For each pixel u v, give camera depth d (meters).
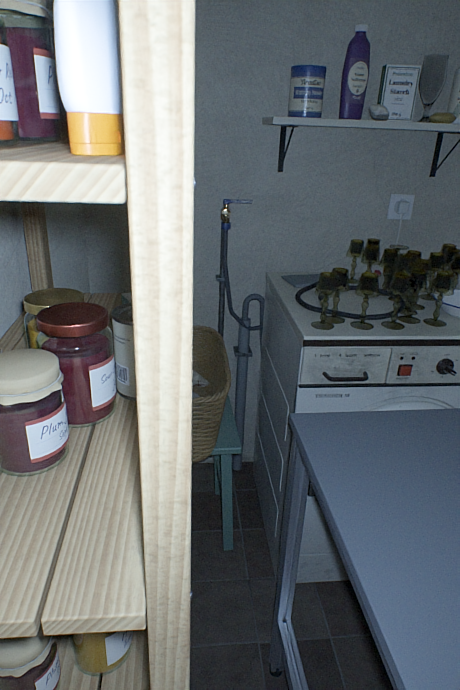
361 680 1.248
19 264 0.948
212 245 1.665
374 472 0.809
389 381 1.205
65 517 0.443
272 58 1.450
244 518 1.752
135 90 0.215
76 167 0.227
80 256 1.530
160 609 0.353
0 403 0.446
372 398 1.229
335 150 1.574
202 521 1.730
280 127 1.530
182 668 0.383
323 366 1.171
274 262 1.710
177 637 0.367
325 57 1.461
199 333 1.698
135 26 0.205
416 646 0.537
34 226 0.911
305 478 0.987
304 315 1.254
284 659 1.093
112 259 1.654
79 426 0.570
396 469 0.818
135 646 0.657
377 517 0.714
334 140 1.561
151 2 0.202
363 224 1.682
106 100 0.275
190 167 0.231
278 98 1.496
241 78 1.464
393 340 1.150
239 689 1.217
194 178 0.250
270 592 1.474
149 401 0.281
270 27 1.416
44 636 0.552
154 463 0.299
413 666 0.516
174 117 0.221
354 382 1.197
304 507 1.019
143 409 0.282
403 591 0.600
